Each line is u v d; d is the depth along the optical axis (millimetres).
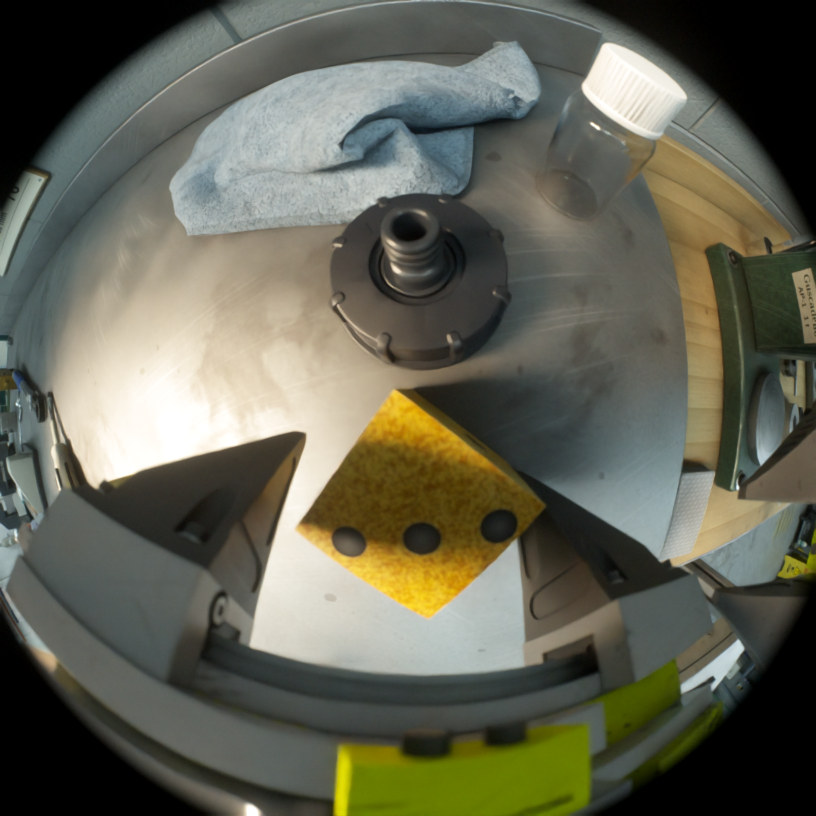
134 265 137
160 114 90
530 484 93
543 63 85
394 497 73
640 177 94
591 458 114
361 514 75
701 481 174
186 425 137
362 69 75
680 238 173
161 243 133
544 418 116
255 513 56
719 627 115
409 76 74
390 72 74
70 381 161
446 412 120
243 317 128
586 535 65
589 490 115
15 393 233
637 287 104
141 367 140
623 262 104
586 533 66
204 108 111
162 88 64
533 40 62
